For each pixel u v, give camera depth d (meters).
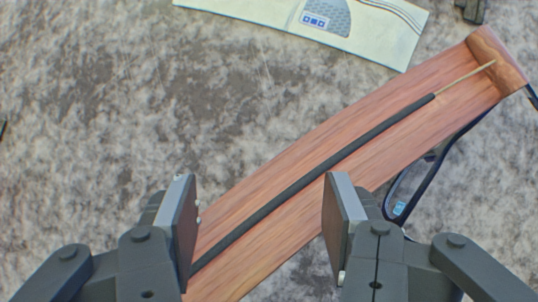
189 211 0.118
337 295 0.341
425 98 0.155
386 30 0.266
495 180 0.333
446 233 0.112
